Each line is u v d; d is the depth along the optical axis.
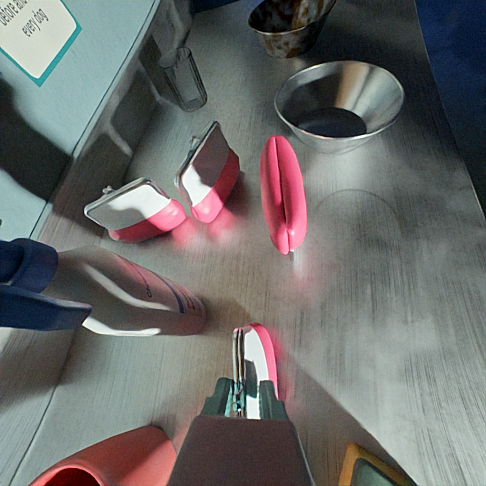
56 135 0.291
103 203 0.253
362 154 0.313
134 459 0.174
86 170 0.322
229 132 0.388
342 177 0.306
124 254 0.339
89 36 0.335
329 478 0.190
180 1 0.558
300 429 0.208
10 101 0.246
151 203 0.277
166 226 0.313
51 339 0.274
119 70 0.388
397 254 0.251
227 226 0.316
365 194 0.289
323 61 0.417
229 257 0.298
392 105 0.275
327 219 0.288
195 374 0.251
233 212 0.322
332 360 0.227
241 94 0.427
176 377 0.254
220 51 0.520
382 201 0.280
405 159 0.295
